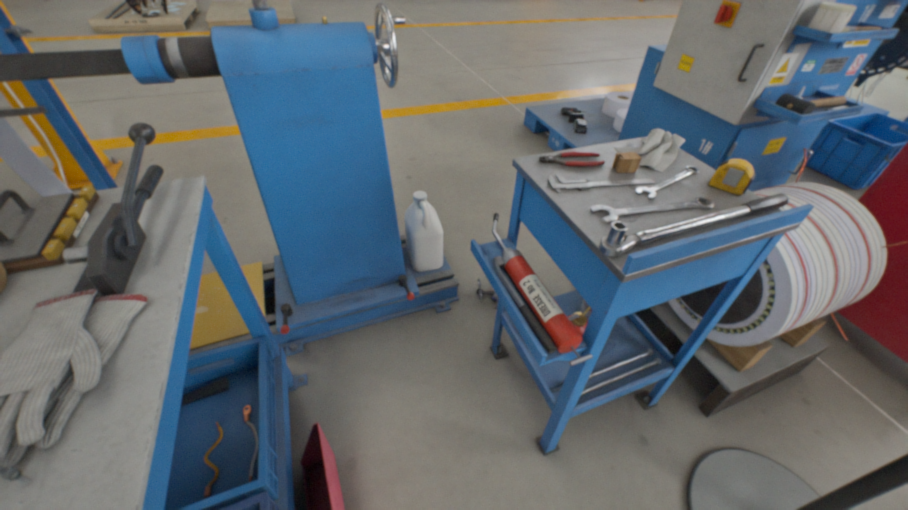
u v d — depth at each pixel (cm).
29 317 52.8
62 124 150.9
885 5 141.5
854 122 264.7
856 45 149.5
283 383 112.3
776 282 101.3
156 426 43.5
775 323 103.9
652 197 82.5
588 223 75.3
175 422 48.5
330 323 143.8
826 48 143.9
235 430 99.7
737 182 83.9
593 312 77.5
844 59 152.1
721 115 156.1
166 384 47.7
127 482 38.7
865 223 110.8
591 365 86.8
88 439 41.6
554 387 110.8
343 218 125.6
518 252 95.7
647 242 70.3
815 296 102.5
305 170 111.5
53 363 44.3
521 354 119.2
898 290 134.5
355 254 136.0
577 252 79.3
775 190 121.3
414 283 151.2
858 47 150.9
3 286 56.0
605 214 77.9
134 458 40.4
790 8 127.2
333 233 127.5
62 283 57.6
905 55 181.8
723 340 119.9
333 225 125.8
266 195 111.5
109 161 227.0
